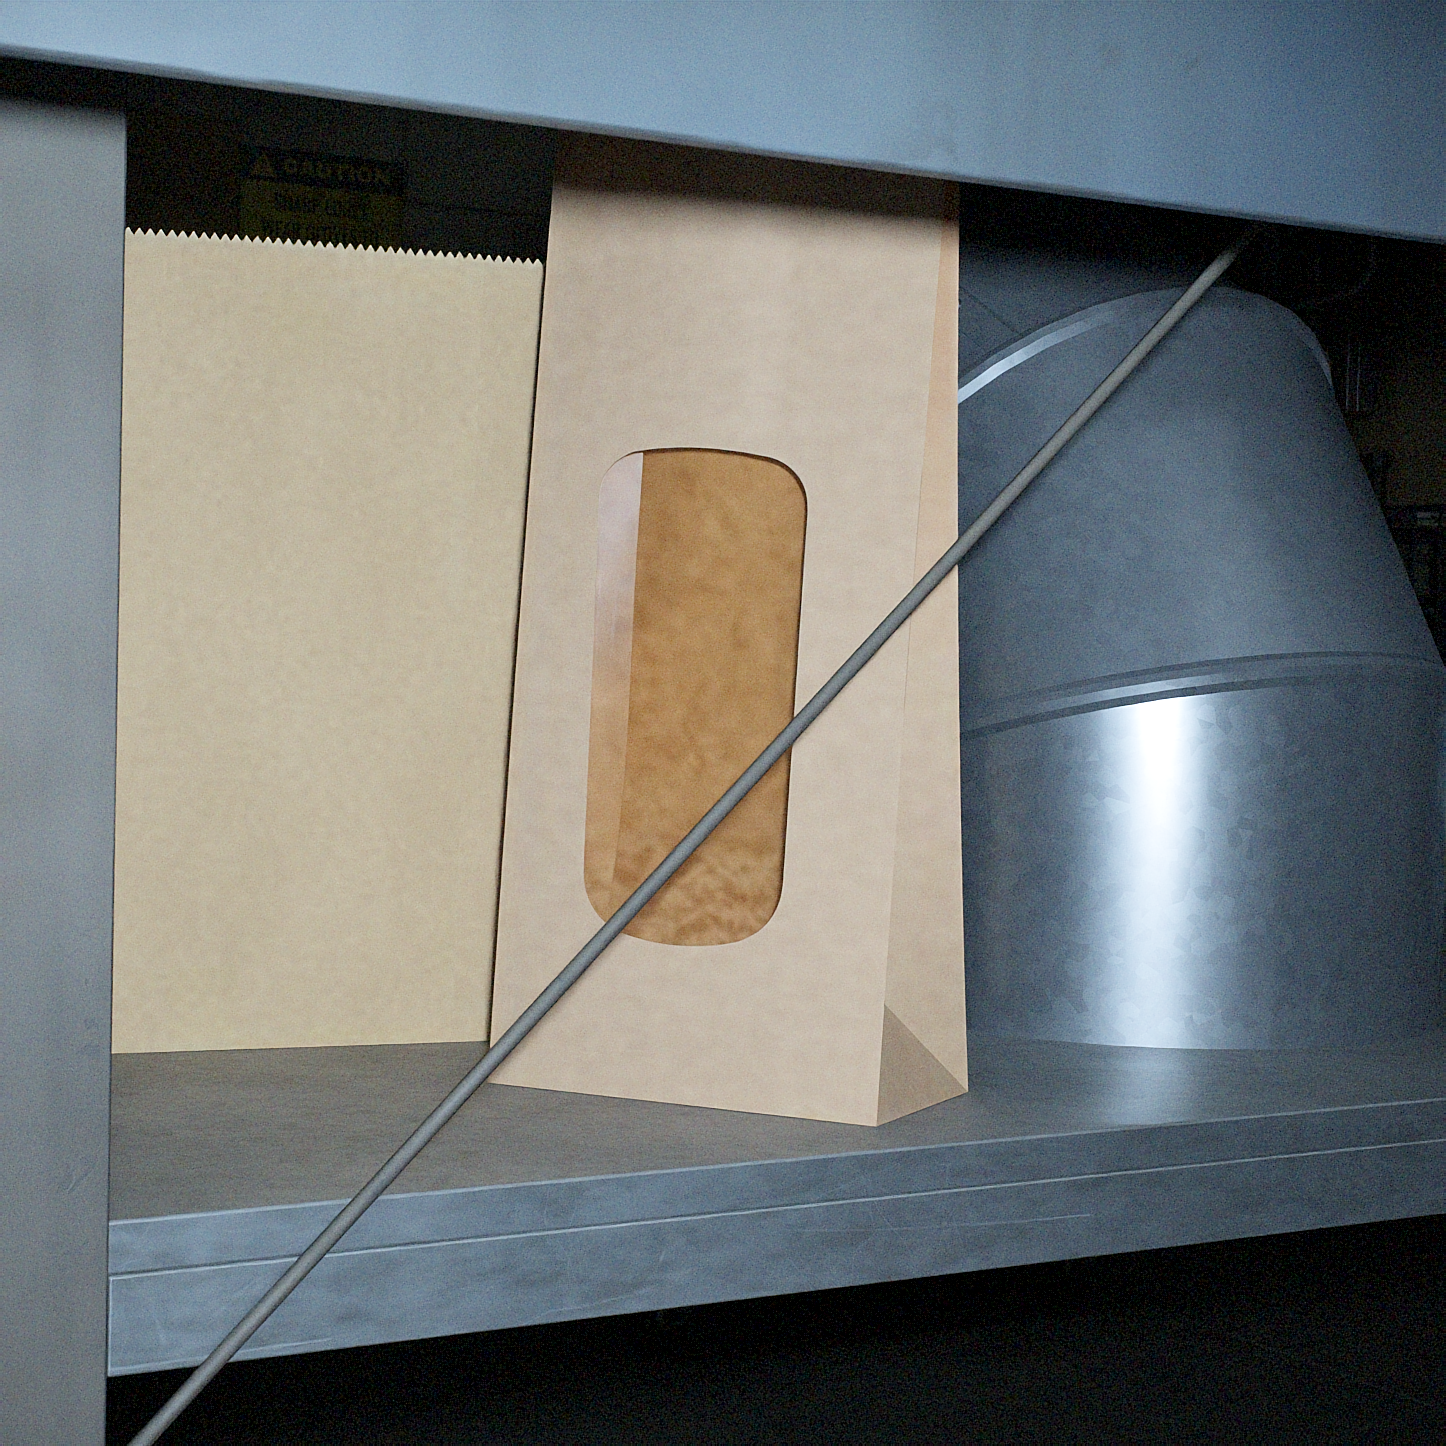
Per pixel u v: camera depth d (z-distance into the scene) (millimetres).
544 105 426
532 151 3912
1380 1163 754
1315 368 943
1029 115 475
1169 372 893
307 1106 709
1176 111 492
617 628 765
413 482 812
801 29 450
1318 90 509
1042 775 860
